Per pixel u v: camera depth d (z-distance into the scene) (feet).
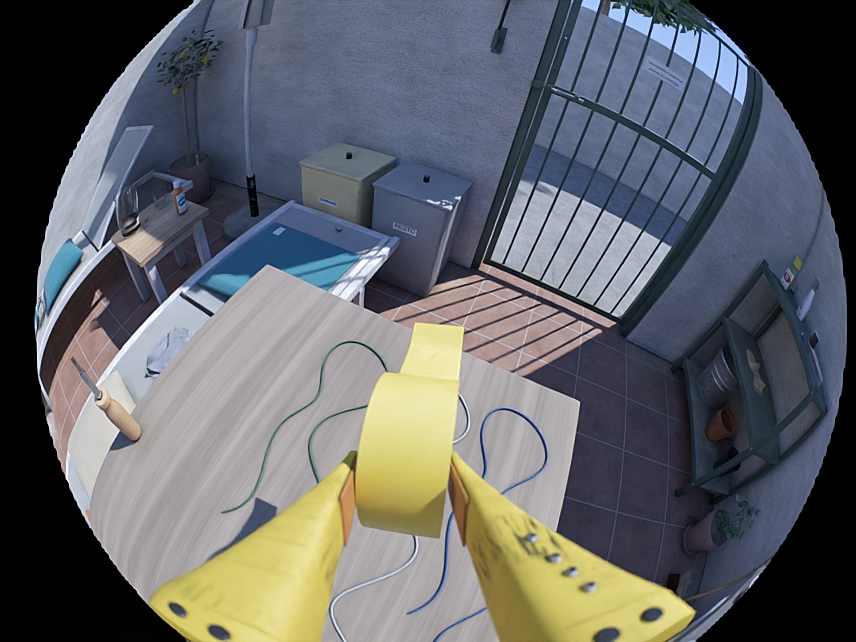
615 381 5.121
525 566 0.184
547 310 5.889
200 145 6.196
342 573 0.949
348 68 4.204
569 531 3.396
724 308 4.514
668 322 5.227
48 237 1.969
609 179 12.584
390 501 0.377
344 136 5.125
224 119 5.488
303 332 1.599
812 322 2.629
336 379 1.476
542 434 1.500
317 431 1.297
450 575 1.021
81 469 1.225
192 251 5.073
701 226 3.958
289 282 1.792
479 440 1.425
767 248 3.437
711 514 3.046
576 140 12.313
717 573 2.505
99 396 0.743
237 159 6.185
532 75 3.553
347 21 3.574
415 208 4.329
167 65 3.493
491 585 0.204
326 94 4.629
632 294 6.952
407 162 4.909
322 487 0.313
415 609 0.903
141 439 1.007
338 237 4.355
